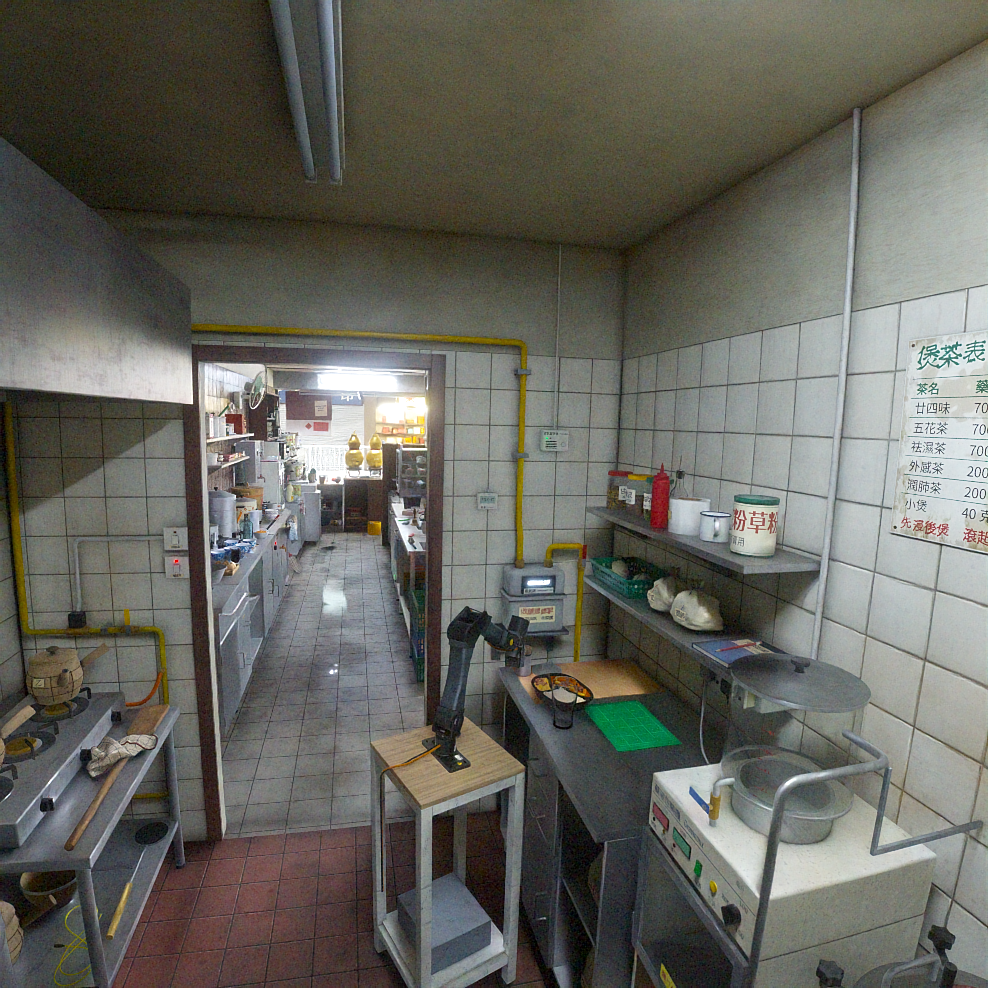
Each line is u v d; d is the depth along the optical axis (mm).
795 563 1392
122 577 2196
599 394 2528
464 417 2410
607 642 2685
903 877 1025
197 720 2330
